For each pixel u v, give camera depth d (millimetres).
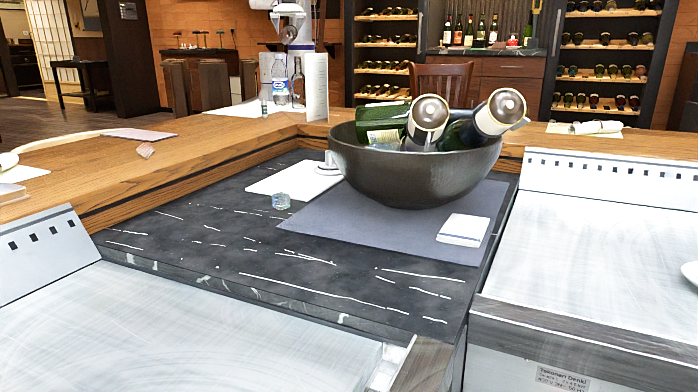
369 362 535
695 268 712
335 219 868
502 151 1161
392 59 4719
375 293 629
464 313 584
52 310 638
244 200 978
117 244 778
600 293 673
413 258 726
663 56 3283
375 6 4624
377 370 564
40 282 694
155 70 6247
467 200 963
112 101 6814
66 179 877
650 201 1003
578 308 637
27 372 522
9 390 496
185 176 1019
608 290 681
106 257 777
